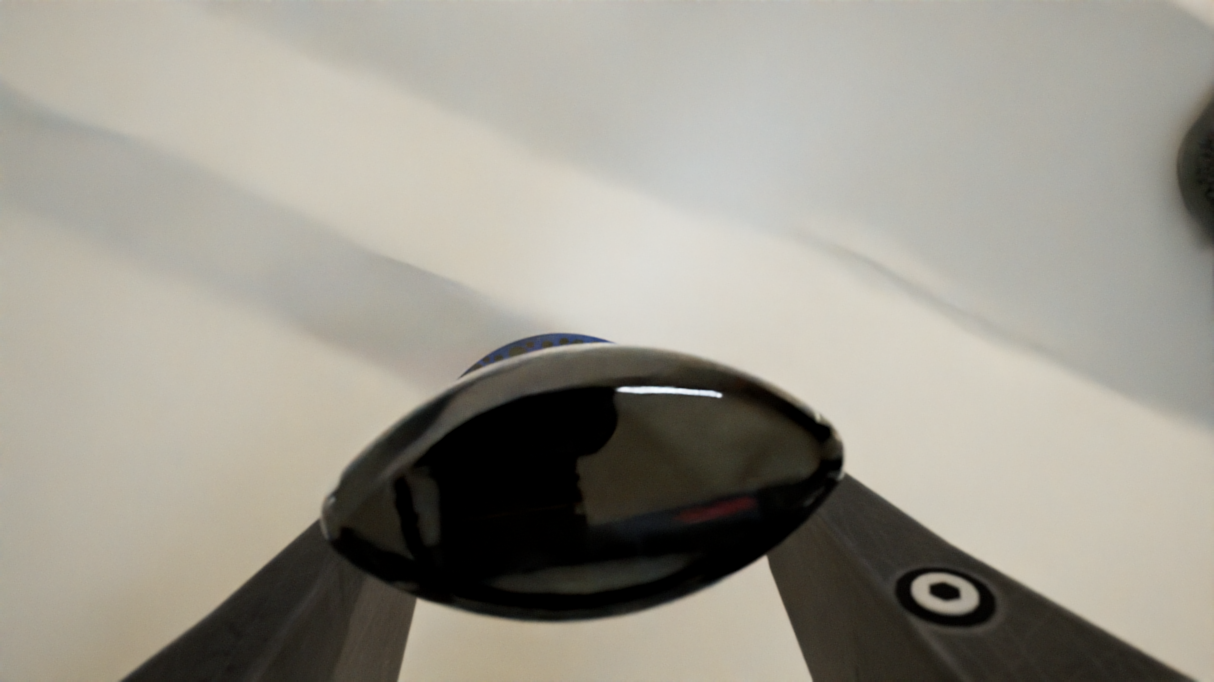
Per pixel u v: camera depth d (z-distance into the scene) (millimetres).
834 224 211
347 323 199
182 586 197
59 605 194
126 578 195
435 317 201
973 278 215
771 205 209
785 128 209
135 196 194
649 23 205
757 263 209
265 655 71
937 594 69
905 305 213
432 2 199
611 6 204
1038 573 219
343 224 199
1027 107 216
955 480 216
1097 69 217
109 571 195
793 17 209
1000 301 216
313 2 197
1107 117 218
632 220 206
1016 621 66
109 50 192
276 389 198
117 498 195
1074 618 65
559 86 203
